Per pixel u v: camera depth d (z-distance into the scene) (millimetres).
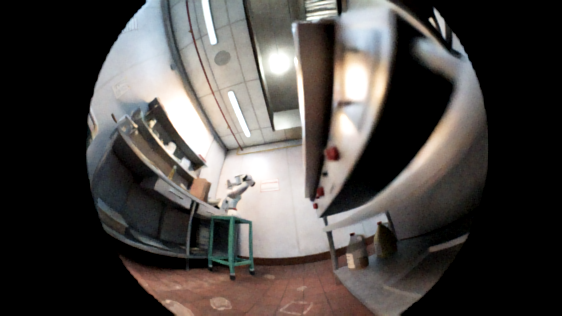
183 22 724
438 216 216
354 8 501
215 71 1715
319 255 1342
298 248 1481
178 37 917
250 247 1072
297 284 570
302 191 2222
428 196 358
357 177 322
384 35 71
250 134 2962
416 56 59
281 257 1392
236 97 2208
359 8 450
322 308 184
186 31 908
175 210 1109
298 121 1937
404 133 195
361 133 206
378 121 164
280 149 3075
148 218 571
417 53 54
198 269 564
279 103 2112
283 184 2381
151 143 885
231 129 2669
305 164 624
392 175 404
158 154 1036
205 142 2313
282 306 245
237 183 1782
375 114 154
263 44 1317
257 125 2807
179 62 1290
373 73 125
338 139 330
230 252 791
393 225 636
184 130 1666
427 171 76
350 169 275
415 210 455
